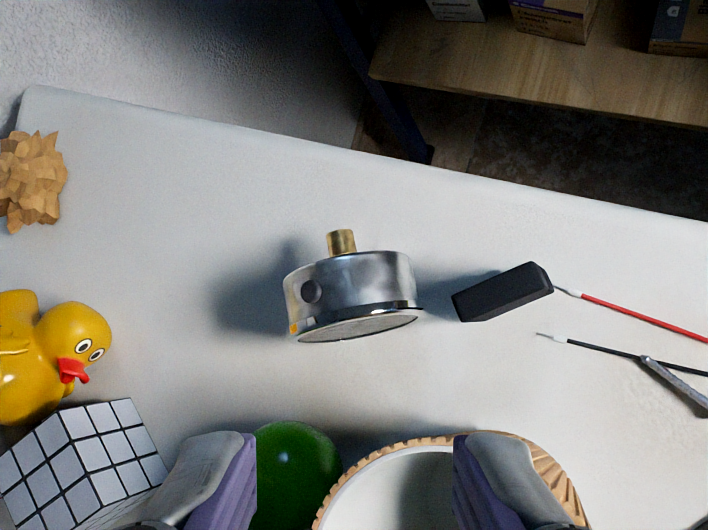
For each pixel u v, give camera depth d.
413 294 0.300
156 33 0.605
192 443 0.117
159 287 0.396
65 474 0.342
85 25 0.533
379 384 0.343
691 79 0.661
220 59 0.698
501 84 0.728
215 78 0.699
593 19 0.684
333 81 0.942
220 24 0.684
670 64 0.668
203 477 0.103
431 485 0.327
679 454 0.292
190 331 0.387
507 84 0.726
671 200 0.971
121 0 0.559
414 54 0.767
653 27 0.638
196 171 0.391
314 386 0.356
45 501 0.346
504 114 1.065
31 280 0.433
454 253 0.332
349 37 0.746
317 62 0.887
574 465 0.307
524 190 0.324
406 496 0.301
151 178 0.402
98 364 0.410
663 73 0.670
